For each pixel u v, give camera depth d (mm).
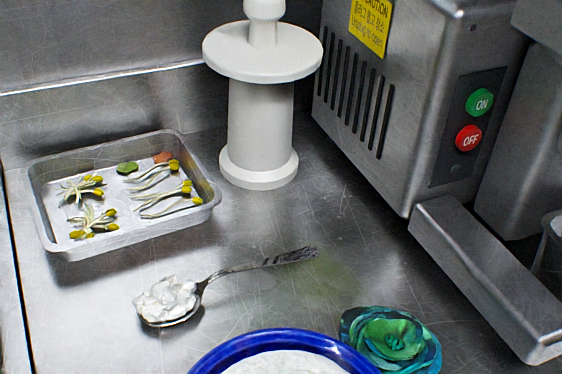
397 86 574
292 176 709
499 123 588
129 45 680
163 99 726
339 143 715
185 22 692
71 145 710
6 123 658
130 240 605
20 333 523
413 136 569
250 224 648
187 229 636
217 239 627
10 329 525
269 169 689
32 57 640
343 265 609
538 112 524
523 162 555
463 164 601
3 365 497
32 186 636
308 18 762
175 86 723
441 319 563
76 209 645
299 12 751
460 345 541
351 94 656
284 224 651
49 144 697
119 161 708
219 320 546
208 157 736
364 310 549
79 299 555
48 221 626
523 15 439
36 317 537
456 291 591
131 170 700
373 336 509
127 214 644
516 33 519
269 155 676
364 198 693
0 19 603
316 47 628
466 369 522
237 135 667
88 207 635
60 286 566
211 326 541
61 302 551
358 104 646
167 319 531
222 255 609
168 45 701
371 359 494
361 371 470
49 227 615
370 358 495
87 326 533
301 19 758
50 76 662
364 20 598
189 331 535
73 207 647
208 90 747
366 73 621
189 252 610
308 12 756
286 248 623
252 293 573
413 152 577
